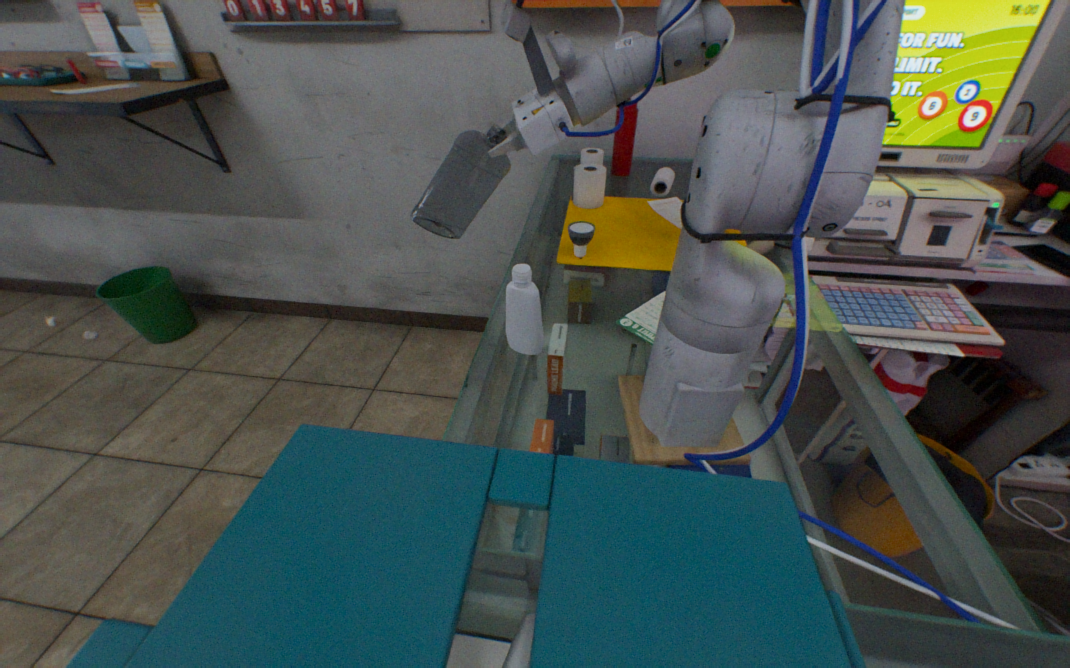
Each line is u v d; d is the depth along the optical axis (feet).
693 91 3.640
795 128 0.785
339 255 5.436
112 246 5.934
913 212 2.470
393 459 0.405
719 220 0.903
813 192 0.784
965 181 2.570
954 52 2.363
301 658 0.285
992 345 2.312
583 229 2.355
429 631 0.296
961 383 4.261
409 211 4.849
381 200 4.807
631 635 0.293
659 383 1.330
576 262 2.461
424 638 0.293
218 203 5.170
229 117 4.414
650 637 0.292
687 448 1.422
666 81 1.712
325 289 5.881
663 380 1.305
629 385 1.650
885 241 2.580
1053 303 2.830
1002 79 2.387
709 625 0.297
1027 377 3.545
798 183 0.806
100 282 6.492
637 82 1.676
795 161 0.792
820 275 2.987
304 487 0.383
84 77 4.132
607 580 0.320
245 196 5.043
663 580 0.320
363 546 0.342
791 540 0.342
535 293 1.640
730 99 0.838
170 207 5.321
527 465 0.398
